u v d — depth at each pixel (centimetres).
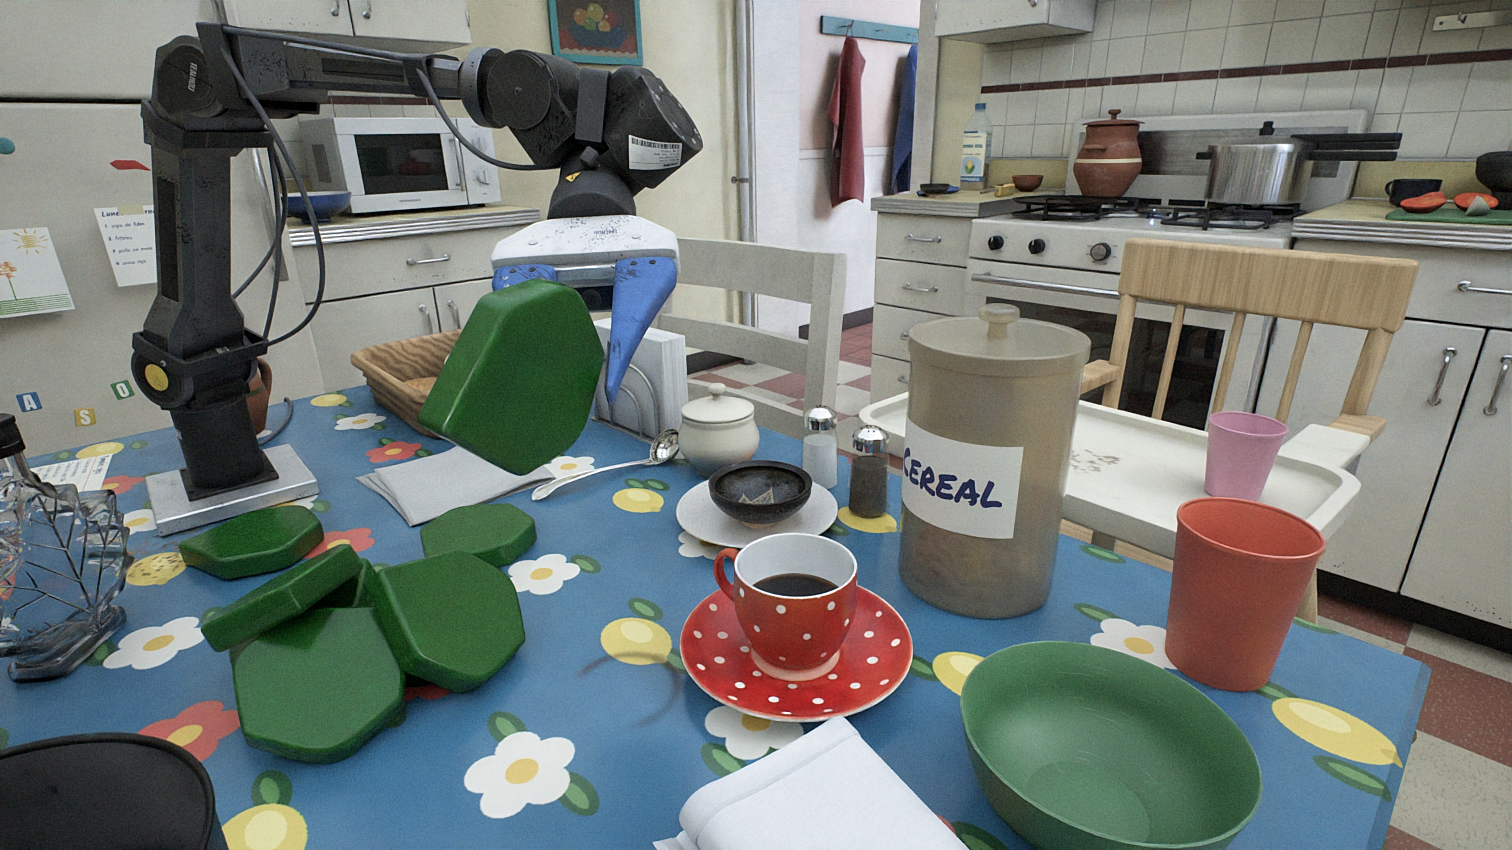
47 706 48.4
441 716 46.8
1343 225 156.5
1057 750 42.1
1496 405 148.3
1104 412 91.2
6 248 135.3
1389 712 45.3
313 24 203.3
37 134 138.9
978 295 217.3
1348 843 37.1
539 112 52.7
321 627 47.0
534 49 279.7
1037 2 216.6
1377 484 165.5
